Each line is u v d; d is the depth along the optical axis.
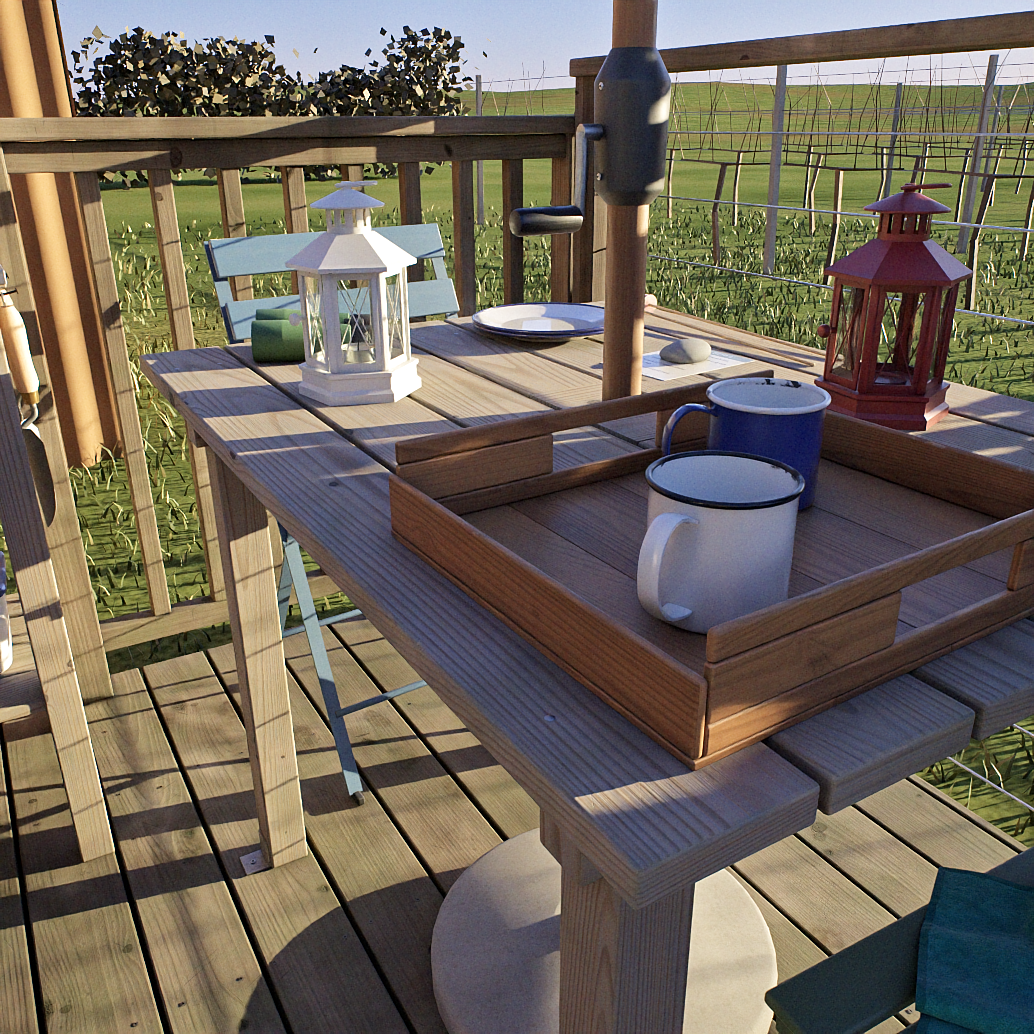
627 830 0.371
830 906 1.280
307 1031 1.109
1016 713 0.465
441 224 10.226
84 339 3.012
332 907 1.285
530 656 0.492
